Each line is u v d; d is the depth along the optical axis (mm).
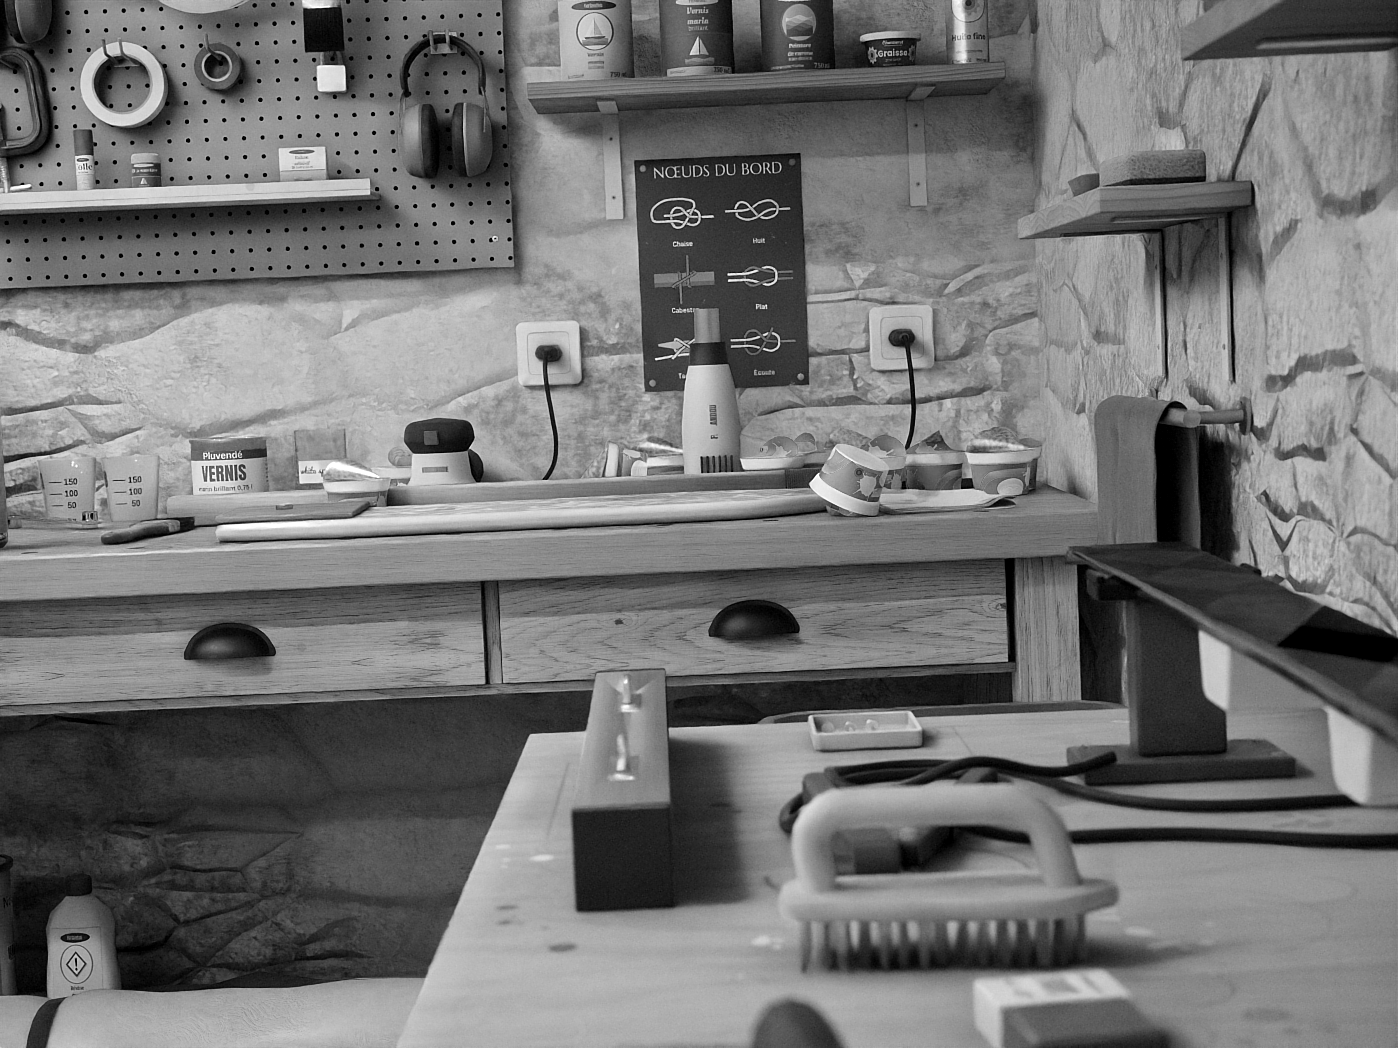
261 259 3293
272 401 3331
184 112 3278
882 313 3311
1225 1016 1048
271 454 3337
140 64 3273
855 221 3313
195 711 3364
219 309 3322
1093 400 2885
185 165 3283
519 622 2725
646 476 3015
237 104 3277
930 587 2722
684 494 2907
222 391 3330
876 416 3333
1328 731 1756
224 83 3245
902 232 3314
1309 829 1422
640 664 2729
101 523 3079
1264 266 1998
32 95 3255
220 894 3383
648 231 3310
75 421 3333
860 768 1652
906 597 2723
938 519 2661
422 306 3321
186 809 3374
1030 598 2712
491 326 3324
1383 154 1645
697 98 3177
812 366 3328
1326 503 1832
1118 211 2022
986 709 2523
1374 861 1333
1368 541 1722
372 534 2718
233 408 3332
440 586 2722
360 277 3318
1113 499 2366
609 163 3300
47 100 3276
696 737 1849
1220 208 2036
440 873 3381
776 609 2717
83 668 2728
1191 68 2252
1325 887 1276
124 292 3320
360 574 2664
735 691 3362
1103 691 2905
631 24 3179
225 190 3188
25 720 3364
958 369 3328
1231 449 2150
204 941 3388
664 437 3335
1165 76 2374
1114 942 1180
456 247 3292
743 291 3317
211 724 3365
